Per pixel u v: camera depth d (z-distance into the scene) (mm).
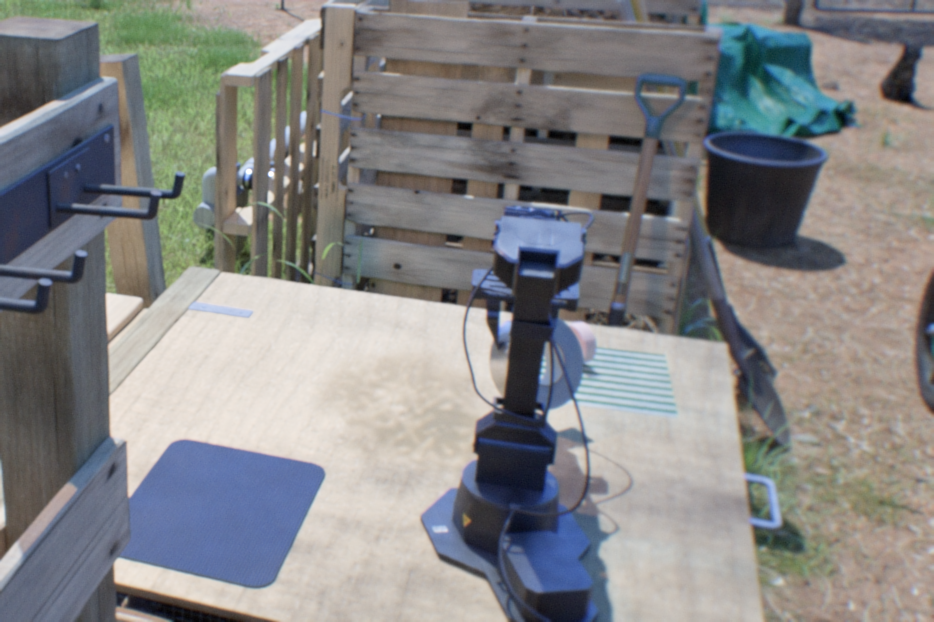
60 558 1113
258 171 3727
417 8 3484
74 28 1055
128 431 1789
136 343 2066
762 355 3946
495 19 3432
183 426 1804
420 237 3691
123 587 1446
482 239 3628
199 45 8971
